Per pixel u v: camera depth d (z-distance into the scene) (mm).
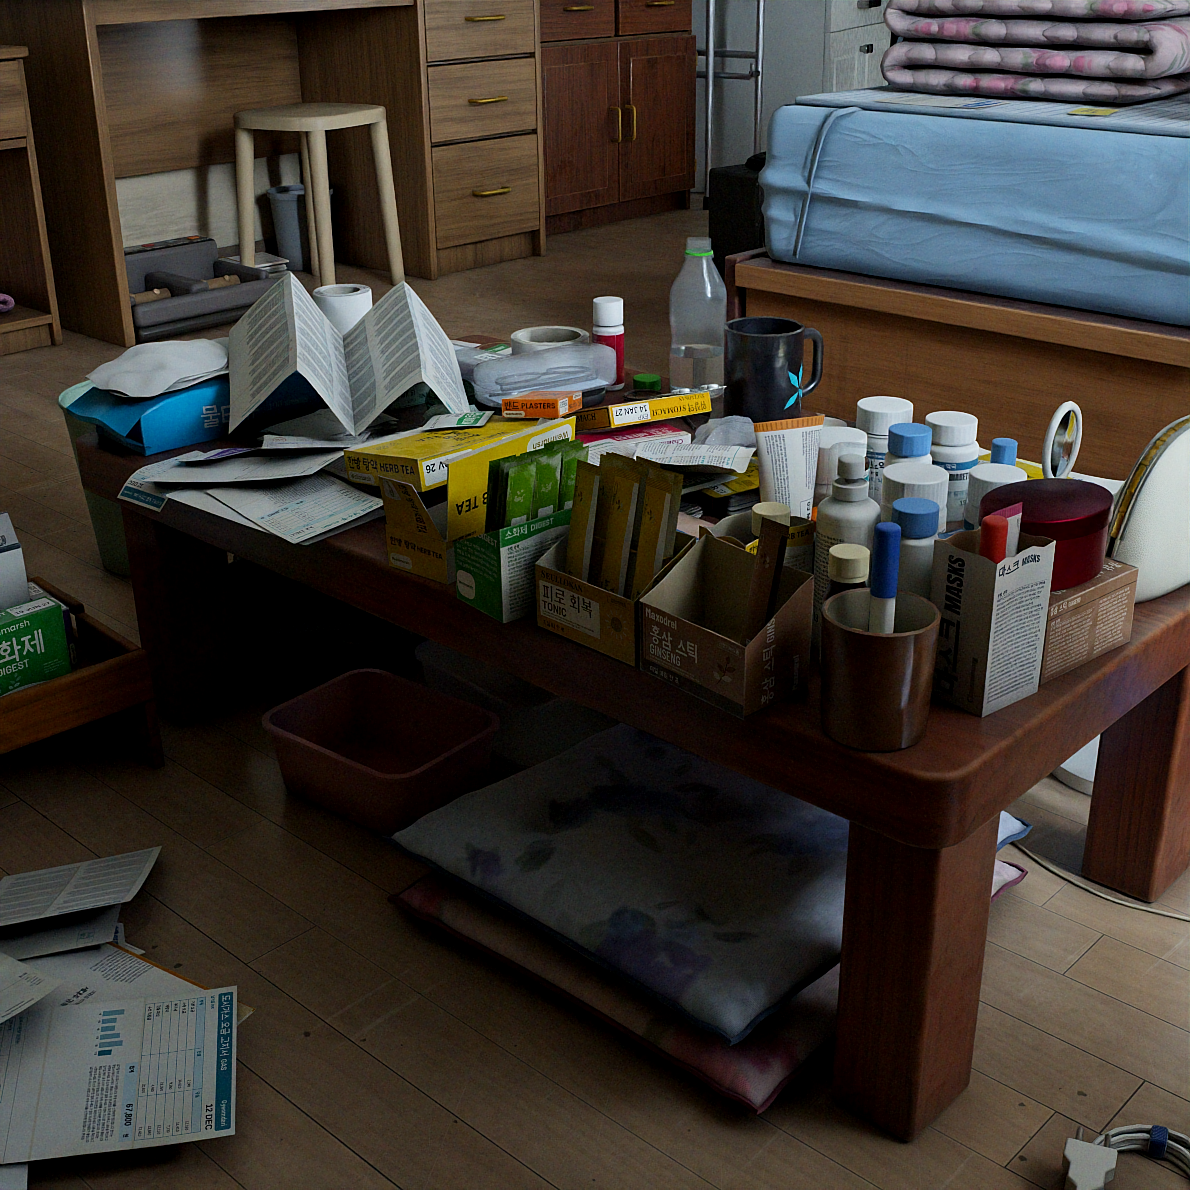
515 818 1321
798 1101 1125
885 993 1050
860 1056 1086
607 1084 1145
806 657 1017
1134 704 1108
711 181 3475
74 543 2190
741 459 1308
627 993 1179
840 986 1079
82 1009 1156
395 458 1319
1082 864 1380
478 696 1733
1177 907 1338
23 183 3153
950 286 2398
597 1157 1076
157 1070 1105
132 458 1510
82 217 3201
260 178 3977
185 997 1169
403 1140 1094
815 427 1184
